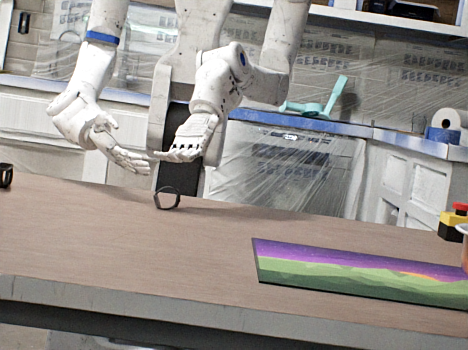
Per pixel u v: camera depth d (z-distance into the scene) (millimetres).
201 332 902
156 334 902
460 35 3512
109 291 886
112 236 1180
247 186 3234
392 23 3498
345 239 1469
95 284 895
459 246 1591
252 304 908
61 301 886
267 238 1358
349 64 3812
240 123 3208
